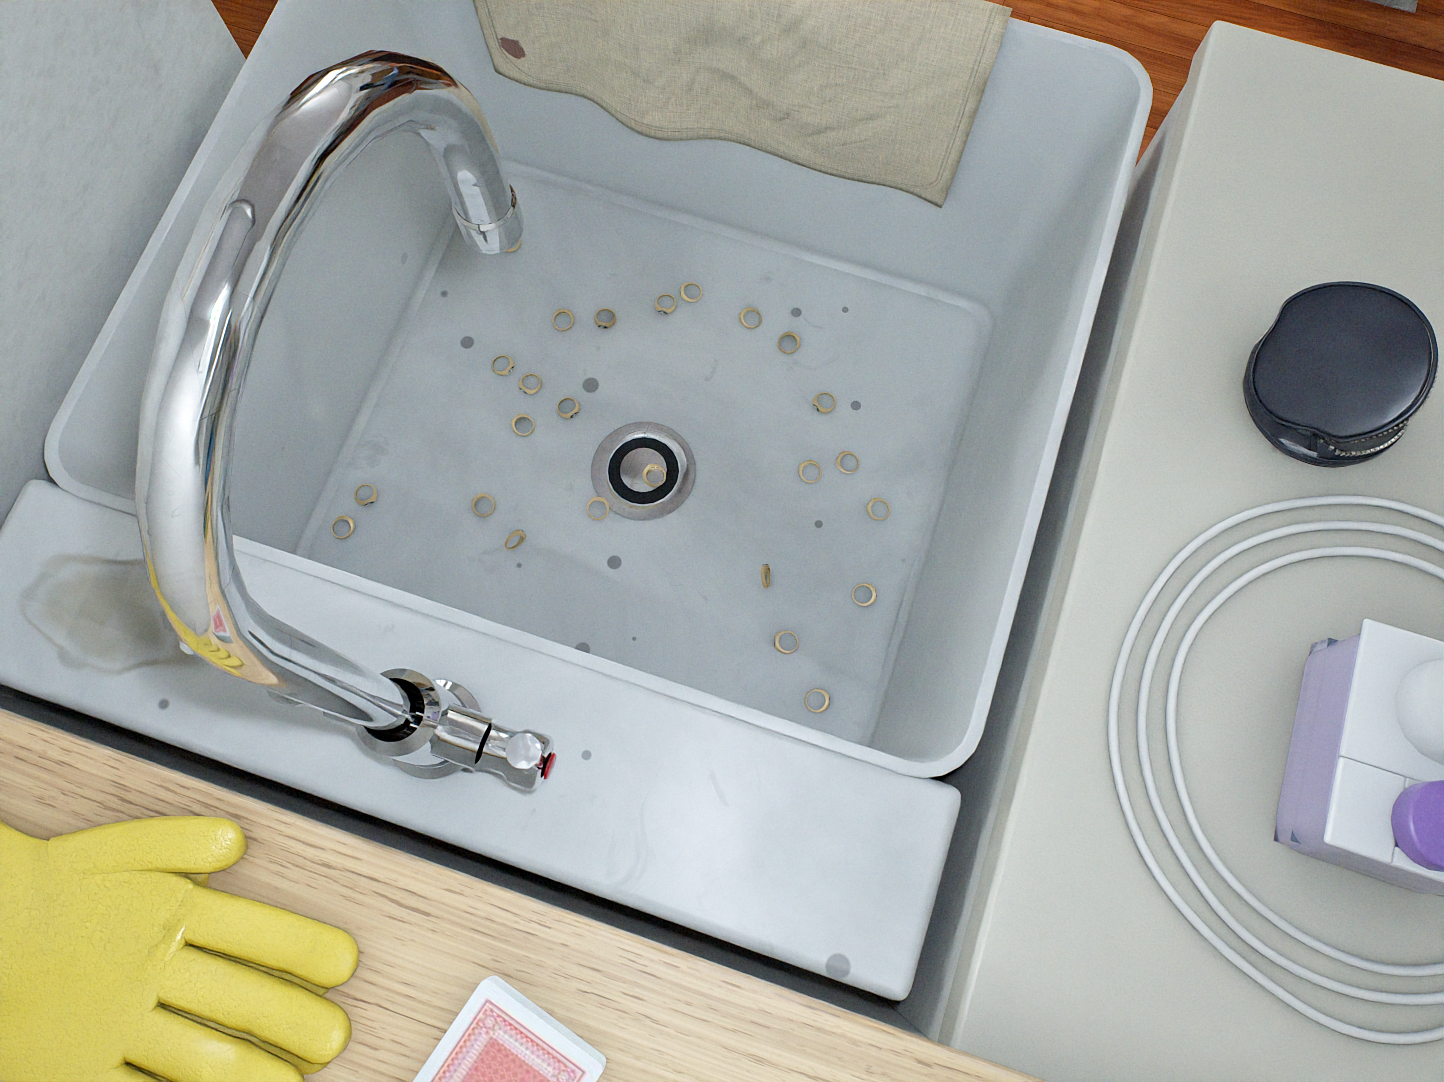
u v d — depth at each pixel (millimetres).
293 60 749
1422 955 522
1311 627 565
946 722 658
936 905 652
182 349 275
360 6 804
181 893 438
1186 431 594
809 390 989
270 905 442
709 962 455
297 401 877
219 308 276
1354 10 1766
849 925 572
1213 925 526
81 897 437
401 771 593
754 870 580
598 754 596
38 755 466
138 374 694
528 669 608
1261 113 648
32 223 614
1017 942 523
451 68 937
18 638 611
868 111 816
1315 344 564
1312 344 565
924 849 583
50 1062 419
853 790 591
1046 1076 507
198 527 293
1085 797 542
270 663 356
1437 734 474
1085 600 568
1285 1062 510
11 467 657
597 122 952
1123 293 684
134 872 440
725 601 936
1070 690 556
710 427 979
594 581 941
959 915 586
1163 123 733
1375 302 549
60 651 609
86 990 426
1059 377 670
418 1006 440
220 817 460
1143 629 564
